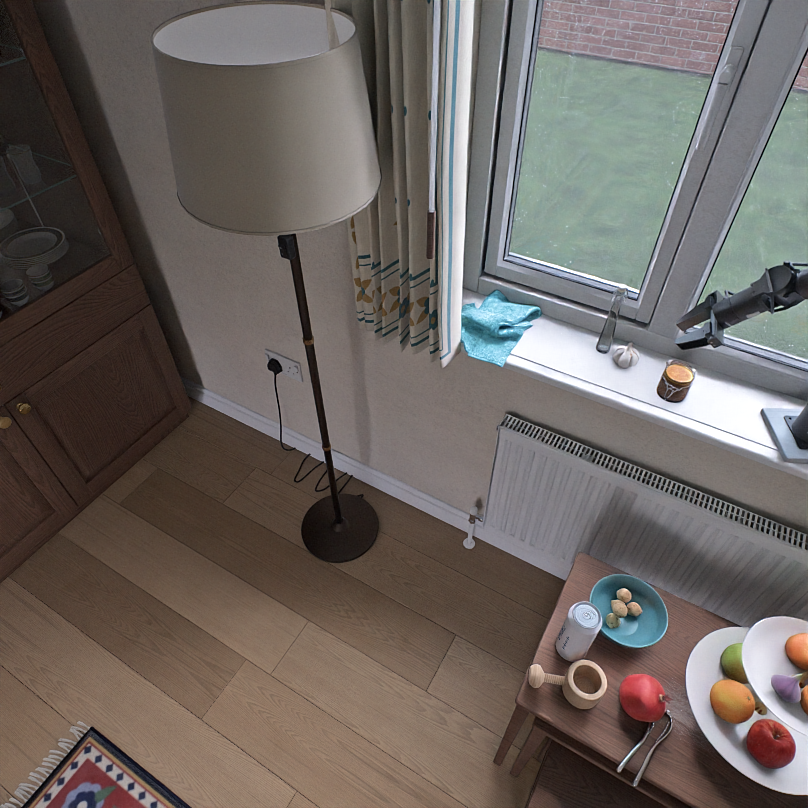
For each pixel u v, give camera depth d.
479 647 1.795
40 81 1.446
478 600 1.897
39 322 1.676
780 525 1.326
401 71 1.030
